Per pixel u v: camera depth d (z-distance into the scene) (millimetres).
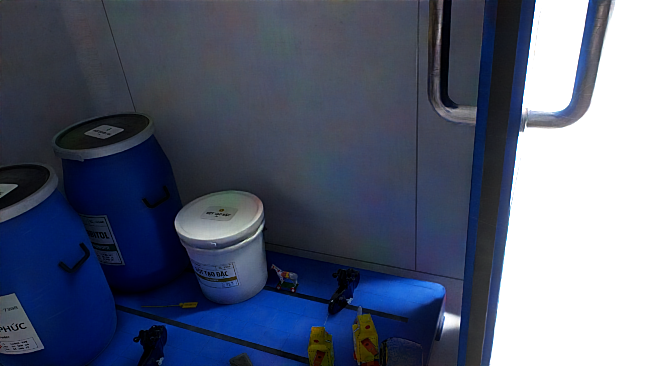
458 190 1398
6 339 1172
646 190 2086
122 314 1482
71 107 1656
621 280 1630
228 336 1365
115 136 1387
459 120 585
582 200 2062
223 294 1456
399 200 1495
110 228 1408
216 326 1404
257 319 1414
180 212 1461
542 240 1852
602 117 2772
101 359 1333
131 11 1529
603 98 3015
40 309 1162
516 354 1407
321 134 1484
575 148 2475
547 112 547
